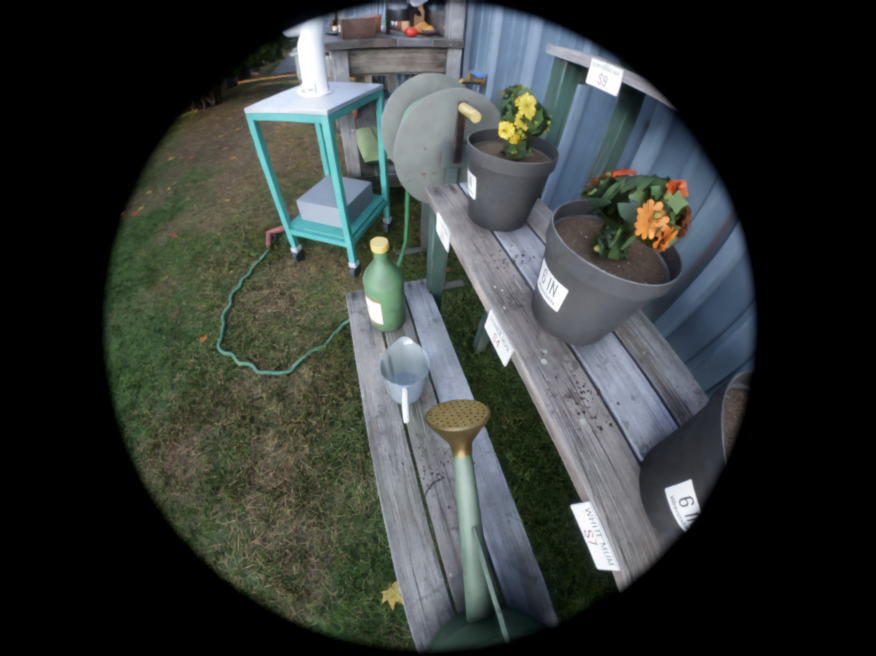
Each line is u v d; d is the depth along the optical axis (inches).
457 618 14.61
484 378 43.50
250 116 35.45
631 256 12.11
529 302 16.25
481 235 19.91
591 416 12.24
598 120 28.16
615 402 12.70
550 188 37.98
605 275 10.16
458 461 11.93
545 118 15.56
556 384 13.18
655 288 9.98
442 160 35.50
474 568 12.51
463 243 19.26
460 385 24.91
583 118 30.04
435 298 32.32
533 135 16.99
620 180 10.21
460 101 29.45
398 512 18.88
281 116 34.53
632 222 9.66
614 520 9.70
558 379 13.35
